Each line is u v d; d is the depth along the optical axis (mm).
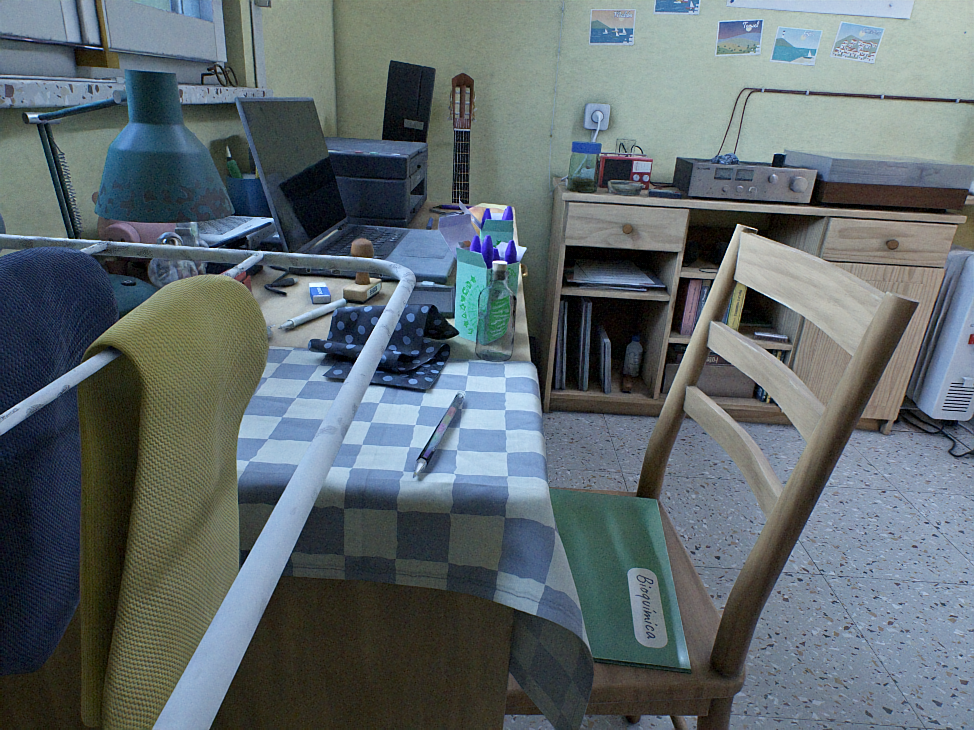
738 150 2307
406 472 473
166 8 1423
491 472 478
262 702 535
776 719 1172
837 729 1161
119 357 249
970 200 2063
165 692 252
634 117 2275
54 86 773
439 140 2318
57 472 303
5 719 548
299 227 998
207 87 1172
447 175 2362
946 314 2177
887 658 1321
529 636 508
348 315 682
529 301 2530
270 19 1601
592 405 2269
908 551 1651
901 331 550
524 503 451
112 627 244
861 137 2282
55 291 299
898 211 1988
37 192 827
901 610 1451
